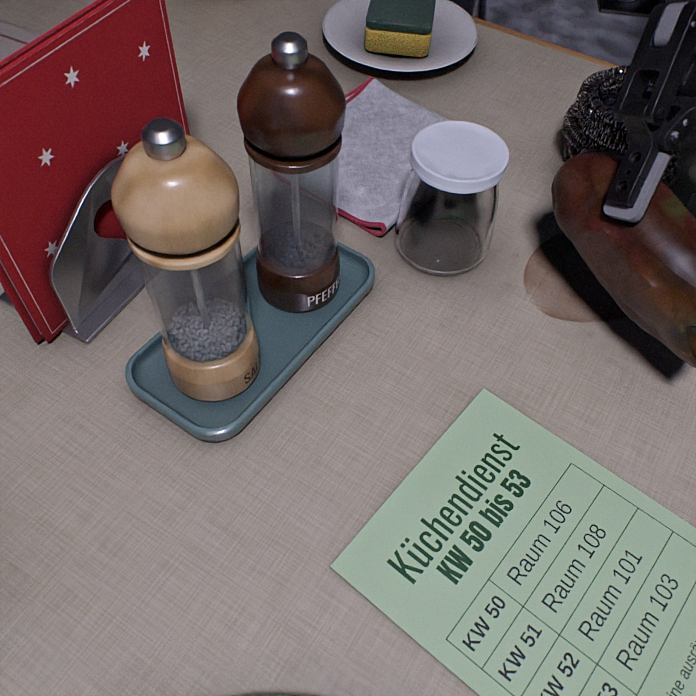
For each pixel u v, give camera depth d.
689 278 0.355
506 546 0.362
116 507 0.369
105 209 0.423
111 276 0.445
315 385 0.420
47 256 0.394
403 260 0.486
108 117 0.392
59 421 0.399
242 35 0.656
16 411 0.402
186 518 0.366
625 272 0.382
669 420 0.414
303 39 0.321
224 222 0.299
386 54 0.635
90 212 0.402
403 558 0.356
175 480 0.379
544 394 0.422
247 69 0.622
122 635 0.330
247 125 0.338
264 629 0.334
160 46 0.407
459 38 0.638
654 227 0.366
